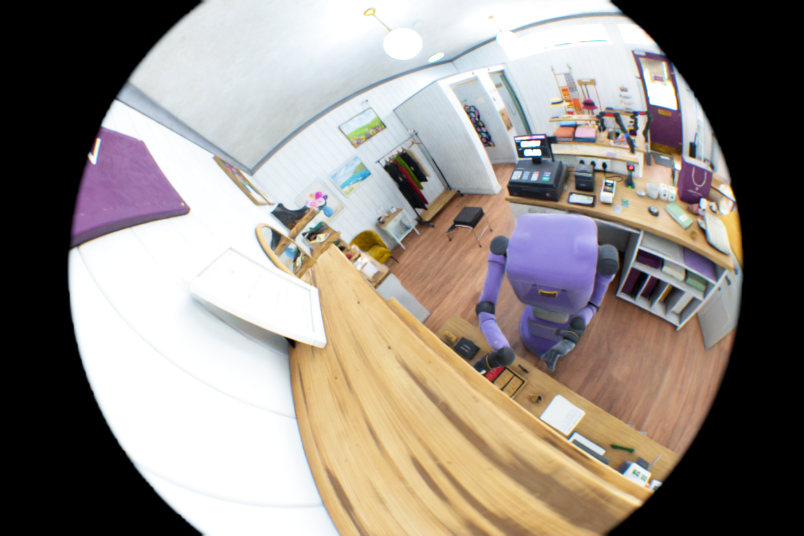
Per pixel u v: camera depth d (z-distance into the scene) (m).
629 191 0.598
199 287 0.143
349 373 0.201
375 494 0.083
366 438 0.132
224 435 0.080
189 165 0.374
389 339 0.204
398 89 2.627
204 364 0.129
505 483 0.056
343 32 0.610
